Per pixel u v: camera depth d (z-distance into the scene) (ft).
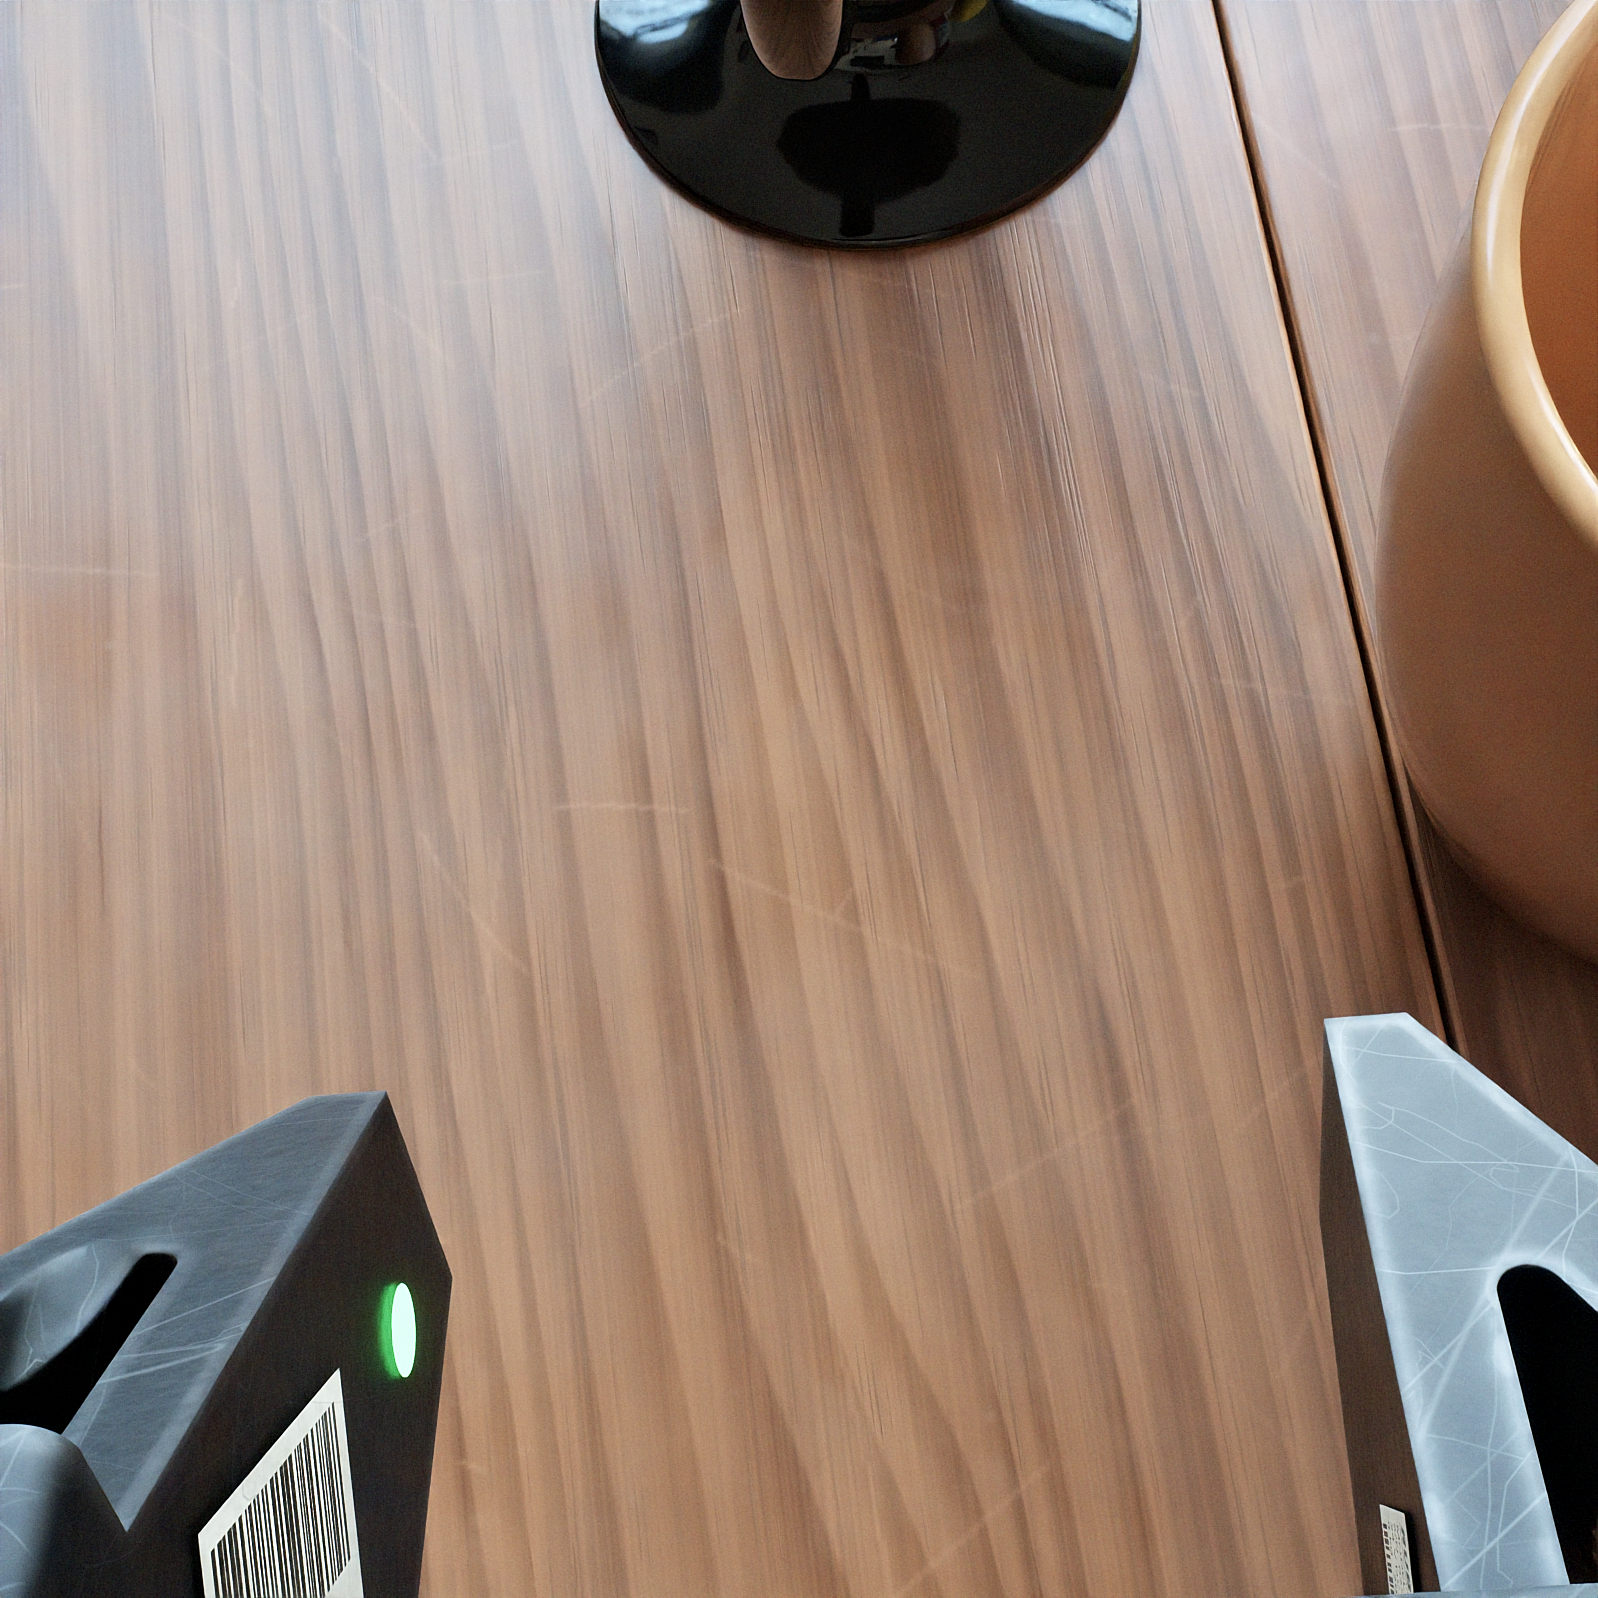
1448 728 0.807
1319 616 1.017
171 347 1.084
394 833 1.001
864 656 1.019
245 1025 0.975
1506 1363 0.360
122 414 1.073
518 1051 0.967
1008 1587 0.890
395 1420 0.417
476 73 1.127
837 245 1.083
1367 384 1.053
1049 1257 0.931
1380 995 0.960
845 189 1.082
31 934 0.992
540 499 1.050
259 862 0.999
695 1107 0.956
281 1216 0.381
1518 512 0.686
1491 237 0.687
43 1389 0.364
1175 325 1.067
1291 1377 0.912
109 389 1.078
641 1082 0.961
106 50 1.140
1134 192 1.091
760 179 1.087
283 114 1.124
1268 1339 0.917
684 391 1.066
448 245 1.096
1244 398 1.053
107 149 1.121
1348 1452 0.435
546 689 1.020
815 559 1.035
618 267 1.088
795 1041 0.964
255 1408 0.346
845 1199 0.941
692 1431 0.914
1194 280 1.074
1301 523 1.032
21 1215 0.952
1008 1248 0.932
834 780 1.001
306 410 1.070
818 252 1.087
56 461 1.066
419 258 1.094
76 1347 0.368
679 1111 0.956
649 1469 0.910
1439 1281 0.373
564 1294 0.933
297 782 1.010
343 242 1.099
